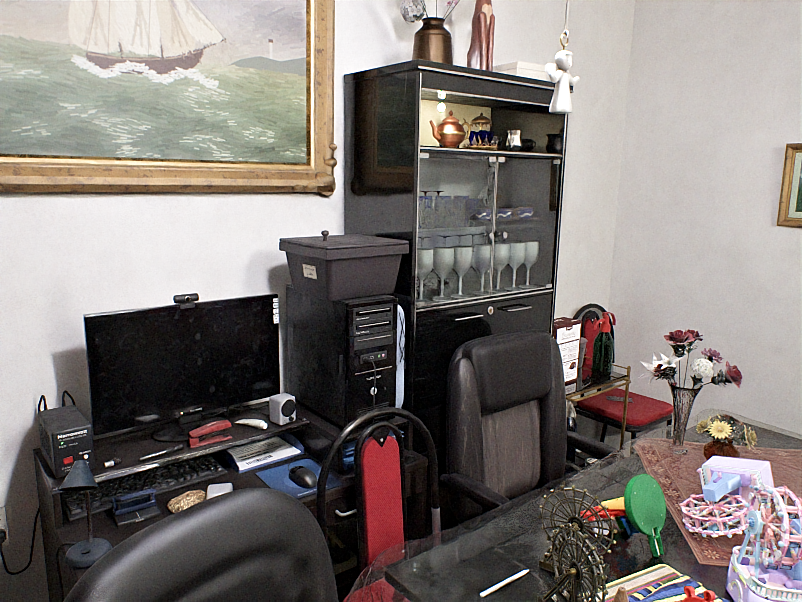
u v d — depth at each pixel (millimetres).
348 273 1863
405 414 1835
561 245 3179
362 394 1925
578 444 2271
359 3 2219
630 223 3377
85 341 1671
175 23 1827
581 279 3336
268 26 2003
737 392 3030
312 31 2084
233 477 1888
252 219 2104
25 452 1790
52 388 1806
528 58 2800
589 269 3366
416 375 2125
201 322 1853
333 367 1948
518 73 2311
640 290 3374
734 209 2947
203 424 1929
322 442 1974
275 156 2103
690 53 3027
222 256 2060
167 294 1968
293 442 2098
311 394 2084
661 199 3224
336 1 2162
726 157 2949
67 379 1827
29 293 1729
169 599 890
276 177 2082
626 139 3341
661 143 3191
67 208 1752
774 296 2852
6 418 1745
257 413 2080
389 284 1981
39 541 1855
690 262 3141
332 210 2294
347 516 1867
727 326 3033
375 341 1920
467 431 1976
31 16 1608
